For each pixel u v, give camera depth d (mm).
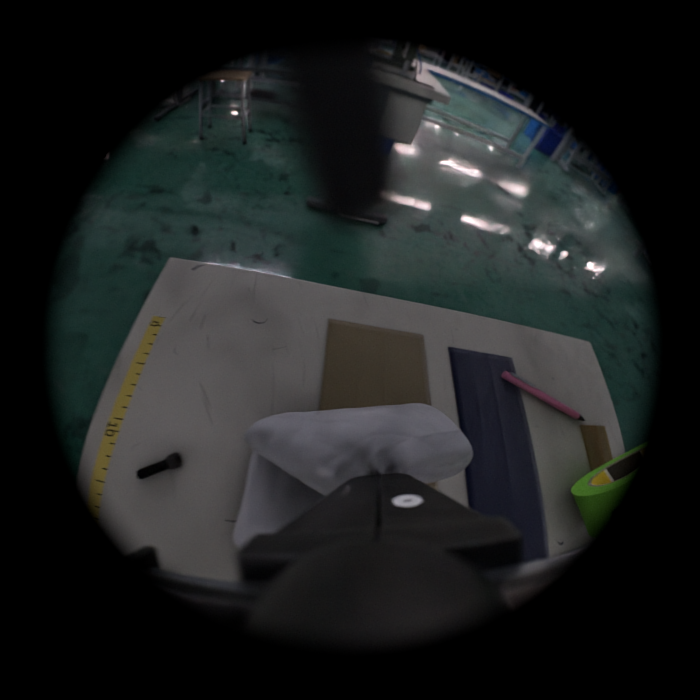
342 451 153
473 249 1783
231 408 221
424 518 85
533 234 2161
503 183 2576
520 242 2019
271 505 172
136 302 1034
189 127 1799
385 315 310
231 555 171
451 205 2018
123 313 997
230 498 189
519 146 3655
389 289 1402
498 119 4361
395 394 262
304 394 242
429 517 86
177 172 1493
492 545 56
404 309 321
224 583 64
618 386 1507
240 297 275
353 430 160
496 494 235
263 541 67
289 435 161
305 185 1691
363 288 1362
